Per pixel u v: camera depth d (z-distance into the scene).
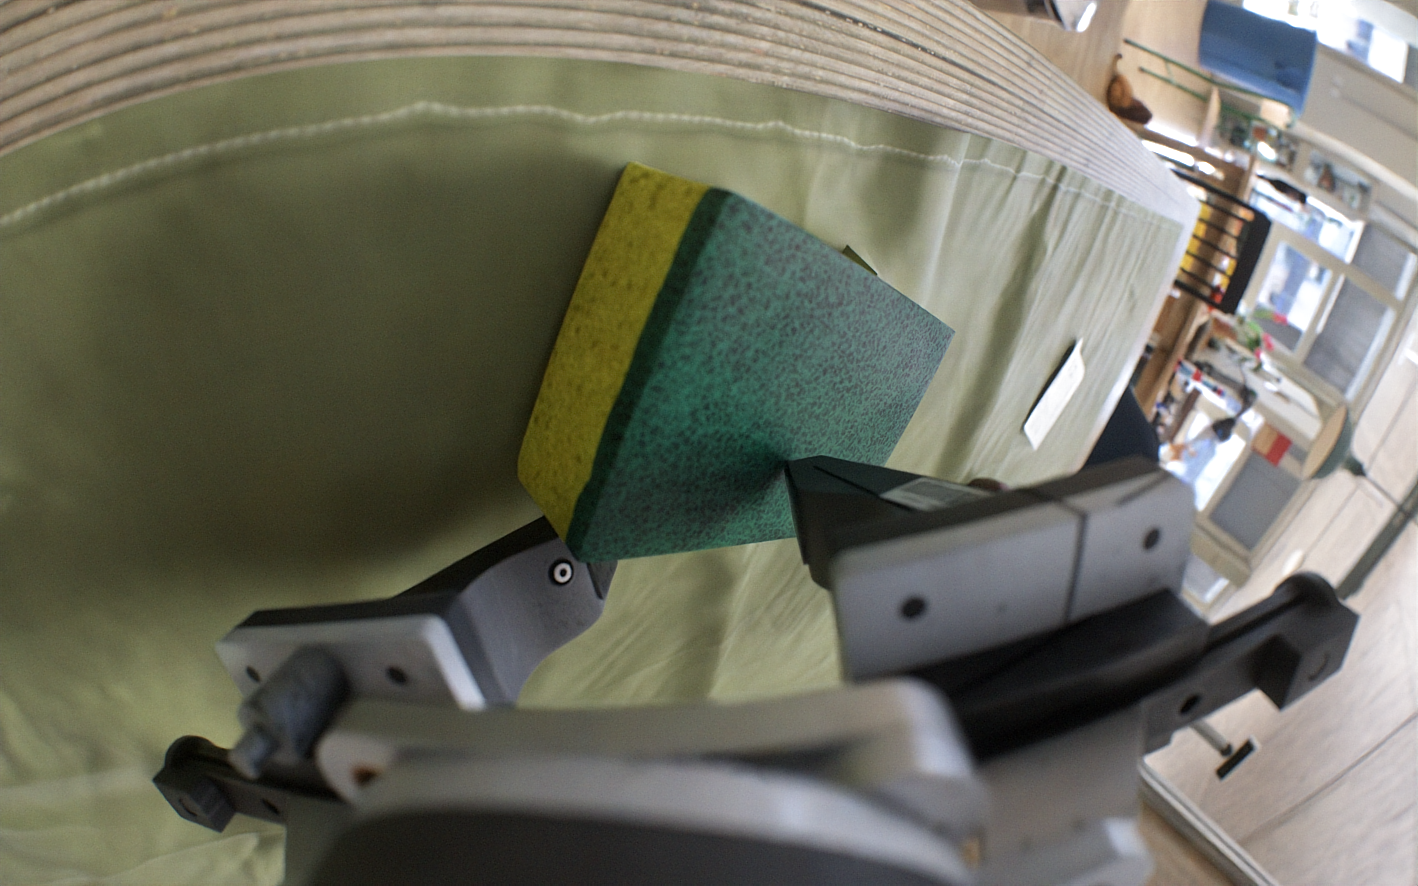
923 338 0.136
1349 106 1.806
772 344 0.099
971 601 0.050
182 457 0.069
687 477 0.104
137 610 0.072
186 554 0.076
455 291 0.090
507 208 0.087
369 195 0.071
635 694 0.224
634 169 0.091
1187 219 0.481
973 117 0.148
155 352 0.058
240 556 0.085
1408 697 1.140
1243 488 5.369
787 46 0.099
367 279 0.078
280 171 0.060
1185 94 2.465
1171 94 2.277
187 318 0.060
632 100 0.088
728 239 0.080
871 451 0.149
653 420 0.090
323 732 0.055
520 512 0.129
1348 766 1.338
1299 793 1.623
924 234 0.151
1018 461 0.428
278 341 0.072
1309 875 1.074
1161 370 1.840
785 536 0.144
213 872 0.117
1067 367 0.372
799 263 0.092
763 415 0.109
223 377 0.068
